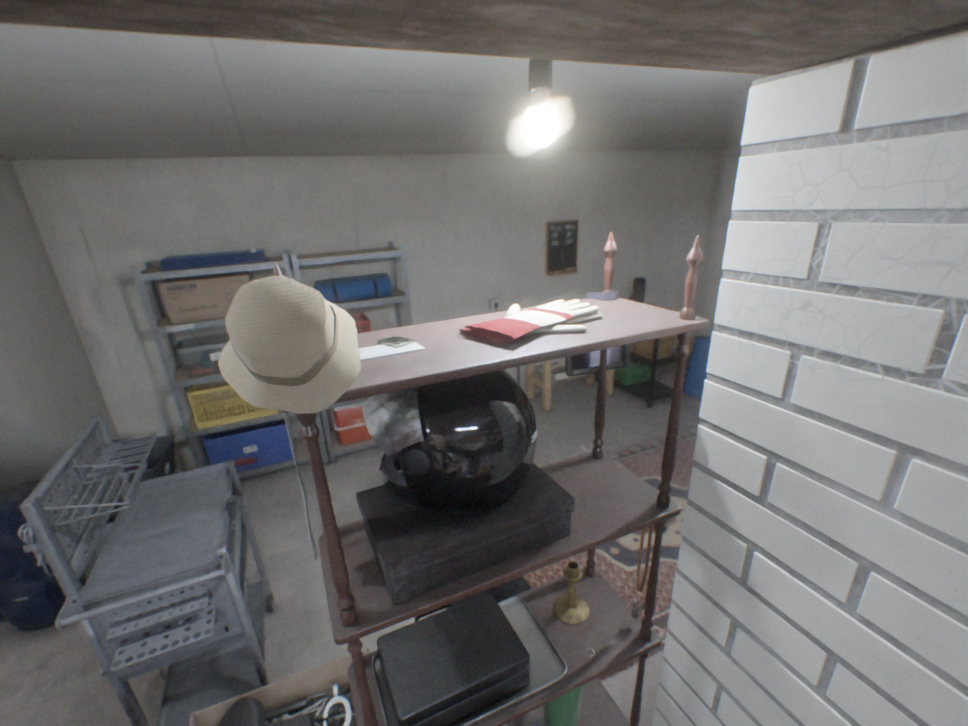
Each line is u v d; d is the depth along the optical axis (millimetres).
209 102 1588
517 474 775
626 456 3524
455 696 886
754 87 531
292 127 2144
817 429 540
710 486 707
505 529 777
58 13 265
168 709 1761
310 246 3467
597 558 2551
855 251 470
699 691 818
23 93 1357
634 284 4387
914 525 470
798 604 605
